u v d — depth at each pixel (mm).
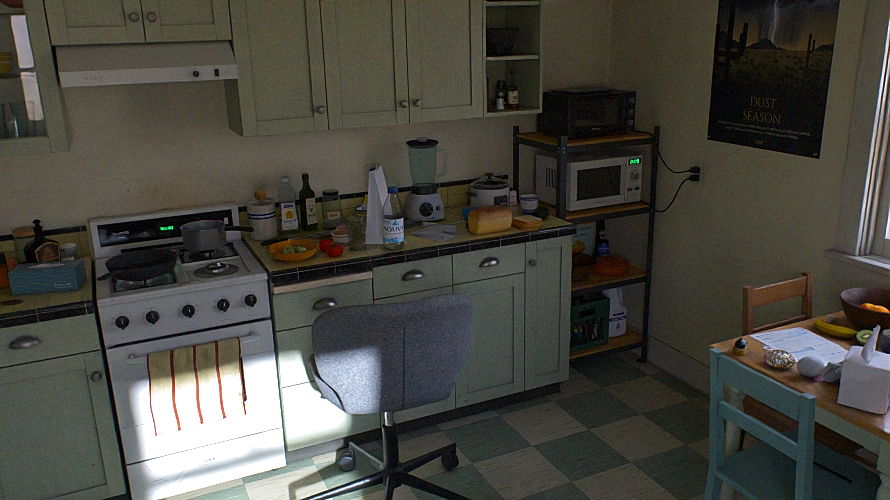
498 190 3586
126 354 2705
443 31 3233
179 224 3191
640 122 3868
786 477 2263
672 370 3900
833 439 2460
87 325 2640
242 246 3214
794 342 2482
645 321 4002
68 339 2625
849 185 2806
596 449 3251
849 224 2830
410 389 2405
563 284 3508
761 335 2551
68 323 2611
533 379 3579
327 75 3058
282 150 3398
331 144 3489
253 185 3382
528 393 3685
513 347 3481
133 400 2759
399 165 3664
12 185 2971
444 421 3509
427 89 3270
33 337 2568
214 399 2818
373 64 3137
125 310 2679
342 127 3142
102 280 2816
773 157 3130
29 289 2687
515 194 3809
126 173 3140
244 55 2899
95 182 3098
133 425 2783
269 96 2987
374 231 3197
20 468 2675
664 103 3684
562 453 3228
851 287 2884
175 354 2718
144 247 3154
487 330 3399
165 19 2755
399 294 3147
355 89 3131
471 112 3382
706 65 3396
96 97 3019
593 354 3907
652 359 4038
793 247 3105
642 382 3846
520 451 3252
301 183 3476
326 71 3052
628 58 3880
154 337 2749
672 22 3552
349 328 2267
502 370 3495
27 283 2680
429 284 3196
